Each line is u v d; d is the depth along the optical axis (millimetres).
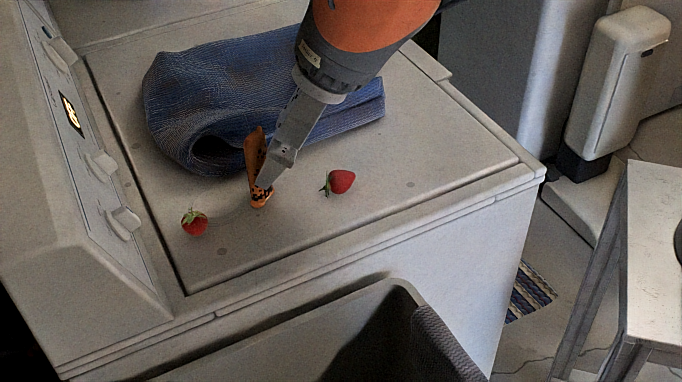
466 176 912
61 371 715
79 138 860
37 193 660
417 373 921
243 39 1081
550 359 1743
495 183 905
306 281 827
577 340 1432
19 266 602
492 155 942
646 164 1115
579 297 1357
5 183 673
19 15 986
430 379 841
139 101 1064
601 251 1237
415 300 838
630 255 968
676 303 902
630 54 1733
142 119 1028
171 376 765
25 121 751
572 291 1906
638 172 1101
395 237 858
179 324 760
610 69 1777
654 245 981
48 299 643
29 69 847
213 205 882
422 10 660
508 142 969
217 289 783
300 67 748
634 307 899
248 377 837
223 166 901
